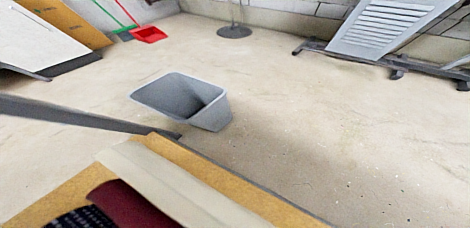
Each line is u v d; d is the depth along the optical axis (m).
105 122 0.307
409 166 0.555
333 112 0.722
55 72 0.895
